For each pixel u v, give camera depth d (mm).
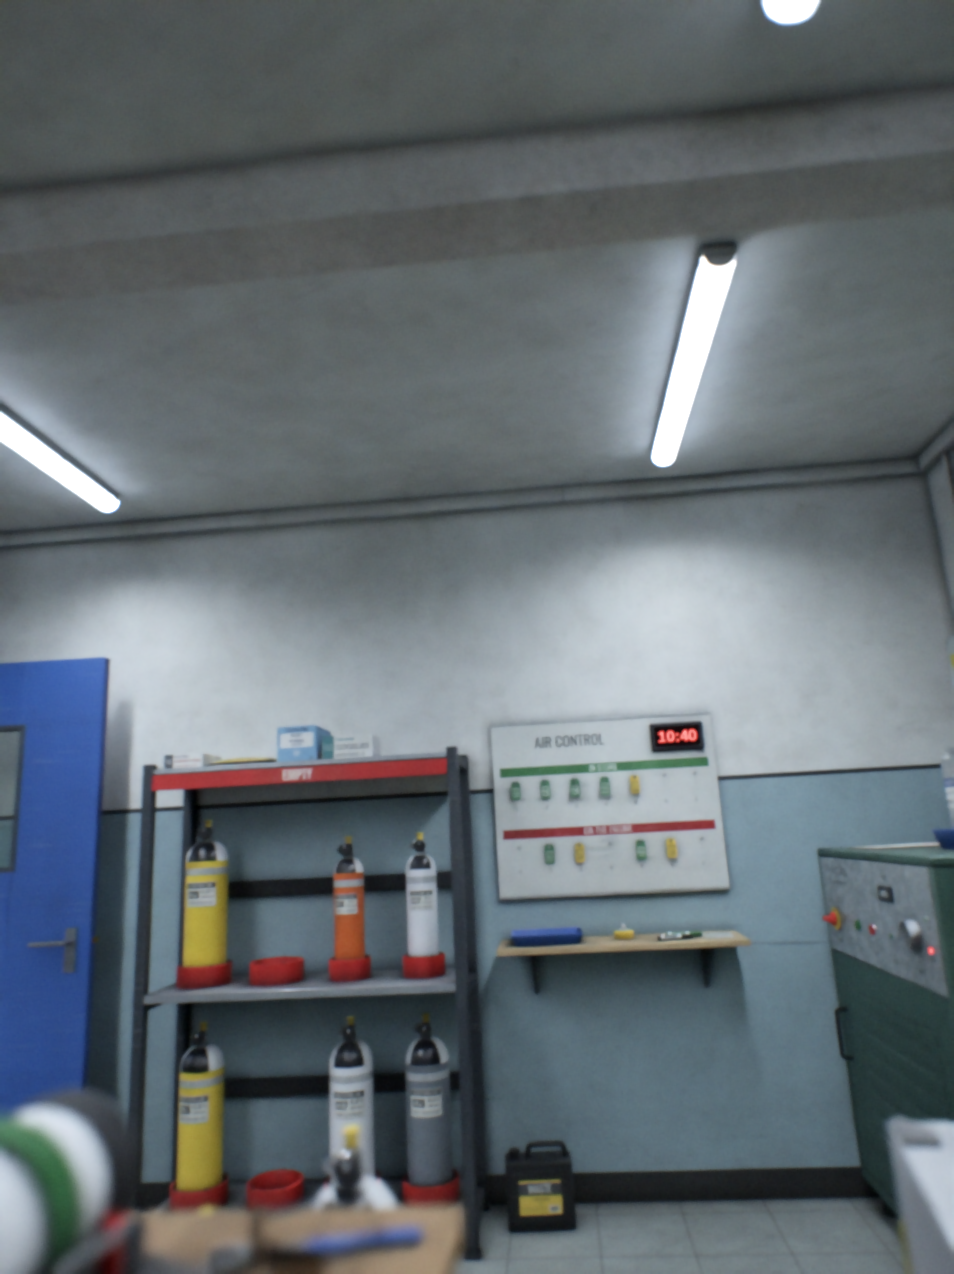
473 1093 3122
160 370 2596
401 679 3548
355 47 1573
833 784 3302
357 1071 2962
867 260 2253
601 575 3575
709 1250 2667
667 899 3259
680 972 3196
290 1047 3257
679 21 1555
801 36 1597
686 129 1748
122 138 1746
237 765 3115
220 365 2586
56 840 3246
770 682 3413
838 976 3048
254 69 1607
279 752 3143
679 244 2153
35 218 1841
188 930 3120
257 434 3032
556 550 3617
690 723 3360
